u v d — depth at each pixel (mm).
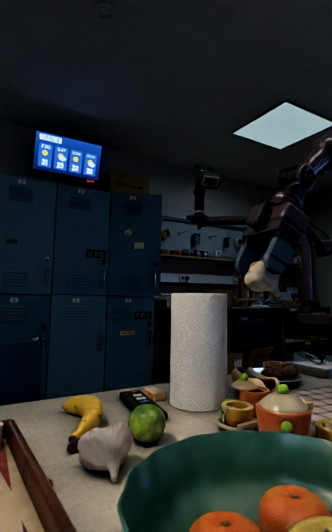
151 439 503
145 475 303
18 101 2556
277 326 4325
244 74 2217
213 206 3963
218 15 1755
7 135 2882
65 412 652
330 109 2614
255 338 3967
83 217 2686
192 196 3821
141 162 3524
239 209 4169
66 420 611
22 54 2057
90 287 2665
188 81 2295
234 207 4130
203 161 3643
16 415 633
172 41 1938
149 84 2333
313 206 4679
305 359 1117
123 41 1942
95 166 2853
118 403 711
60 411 658
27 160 2947
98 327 2669
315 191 4617
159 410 524
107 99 2516
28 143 2964
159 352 3435
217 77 2250
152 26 1832
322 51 2002
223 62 2106
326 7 1699
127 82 2314
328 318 879
